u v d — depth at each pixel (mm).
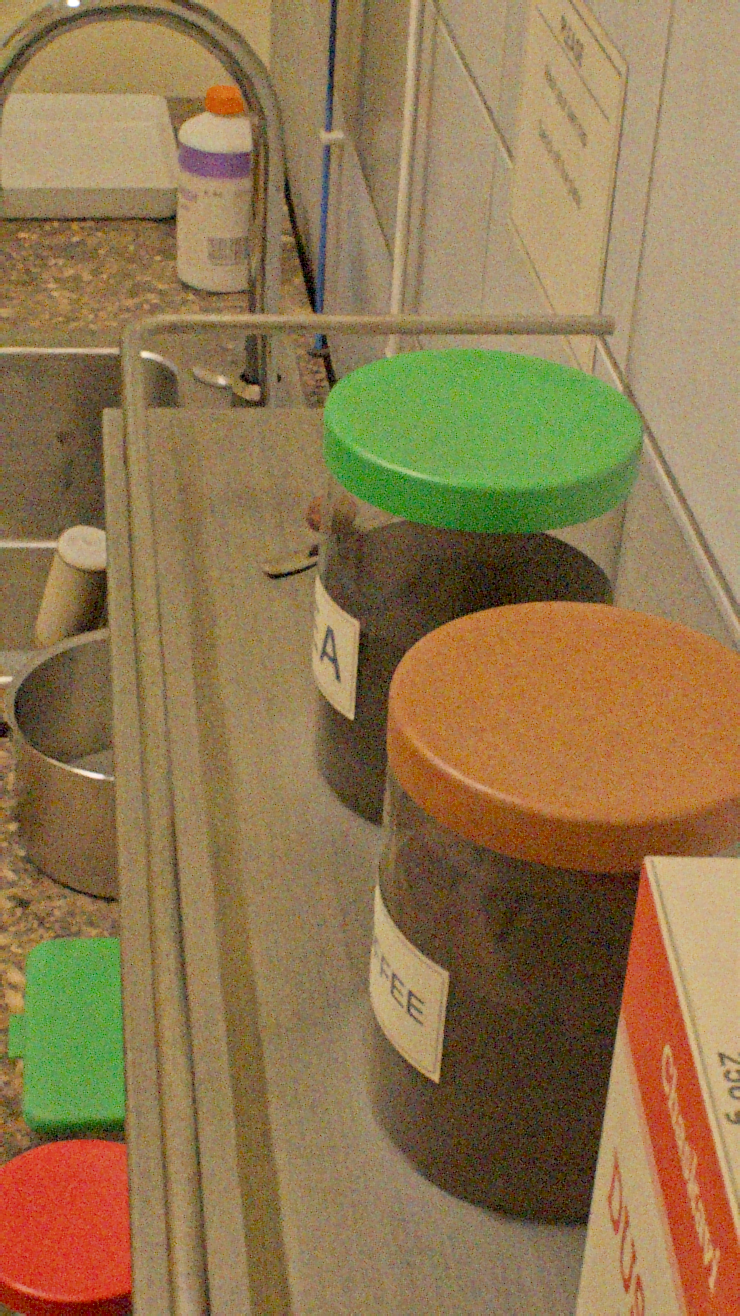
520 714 470
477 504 560
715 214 736
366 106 1610
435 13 1298
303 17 2040
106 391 1841
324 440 591
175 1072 474
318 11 1915
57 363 1824
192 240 1922
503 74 1096
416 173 1379
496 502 559
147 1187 502
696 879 362
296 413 846
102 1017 1041
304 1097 530
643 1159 360
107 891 1212
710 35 739
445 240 1274
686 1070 330
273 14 2343
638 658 491
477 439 580
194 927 582
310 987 564
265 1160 511
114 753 649
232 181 1888
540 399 603
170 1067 476
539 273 1014
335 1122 523
